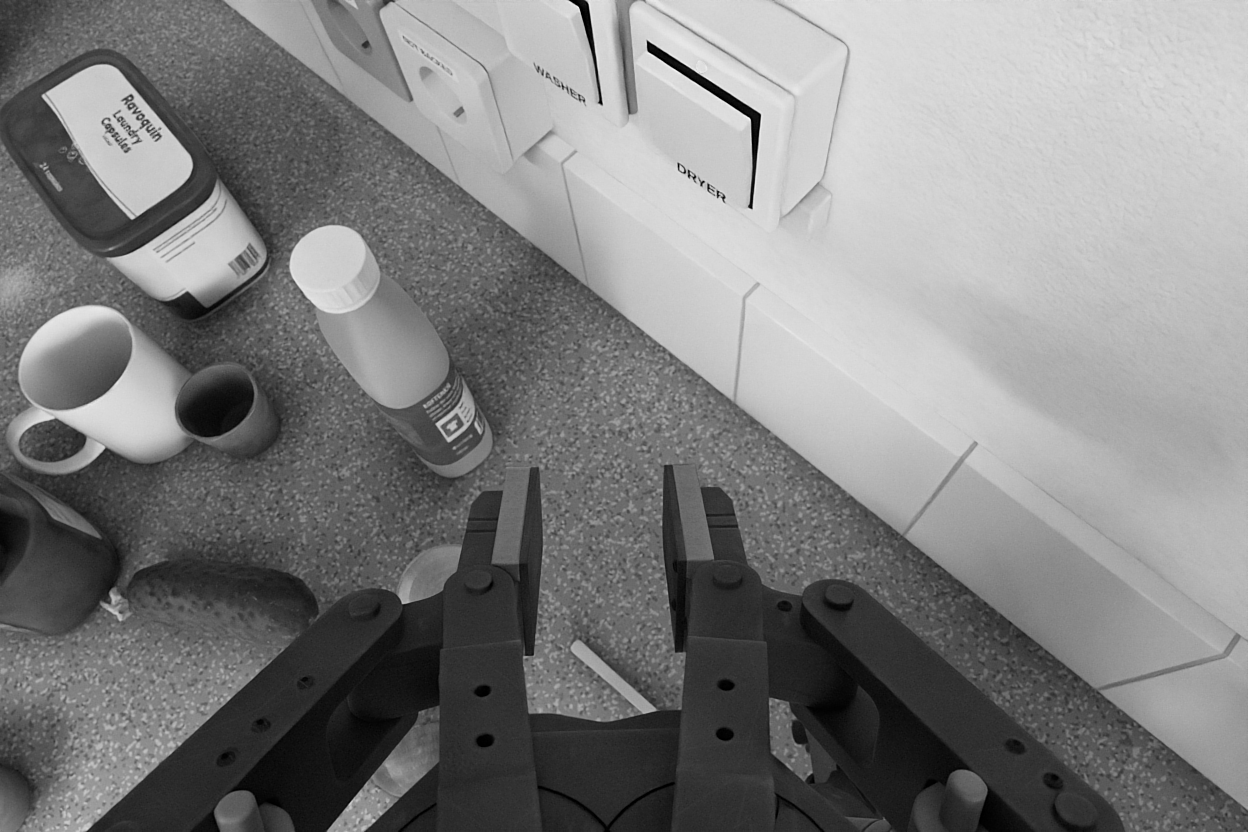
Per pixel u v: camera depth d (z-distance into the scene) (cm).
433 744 52.2
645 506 61.9
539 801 11.4
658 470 62.8
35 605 56.3
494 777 11.0
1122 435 37.7
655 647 58.2
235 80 79.9
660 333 65.0
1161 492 38.6
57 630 59.6
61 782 57.6
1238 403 31.6
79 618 60.4
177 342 69.7
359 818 55.5
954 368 43.2
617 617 59.1
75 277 72.8
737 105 33.2
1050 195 30.9
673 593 17.2
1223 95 24.0
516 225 70.5
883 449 52.3
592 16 35.9
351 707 15.0
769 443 63.0
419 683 14.9
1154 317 31.6
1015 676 55.9
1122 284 31.5
